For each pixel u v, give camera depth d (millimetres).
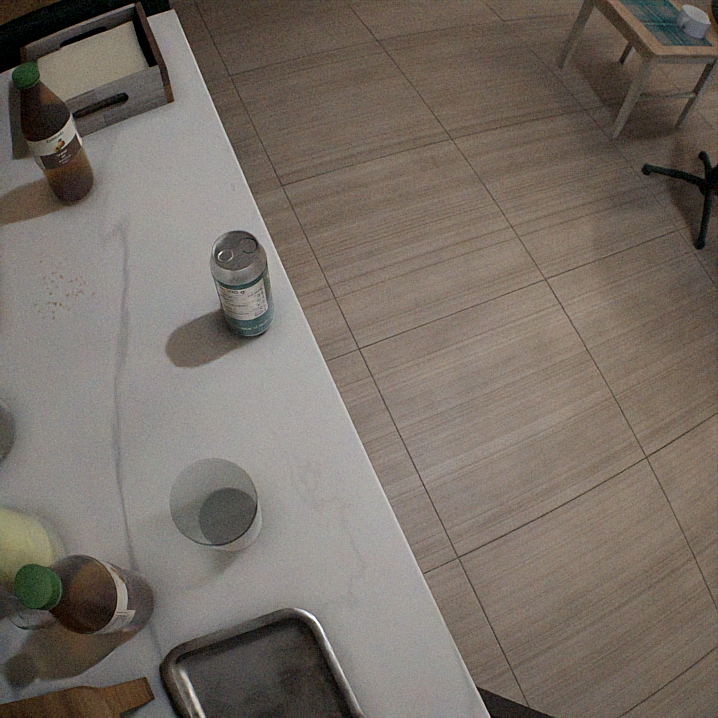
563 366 1658
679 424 1601
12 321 647
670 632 1350
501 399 1608
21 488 567
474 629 1355
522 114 2075
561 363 1662
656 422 1601
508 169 1950
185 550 556
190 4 2303
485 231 1834
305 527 574
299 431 614
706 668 1301
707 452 1568
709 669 1299
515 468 1531
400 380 1616
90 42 796
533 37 2302
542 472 1529
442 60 2179
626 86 2216
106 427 602
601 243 1847
